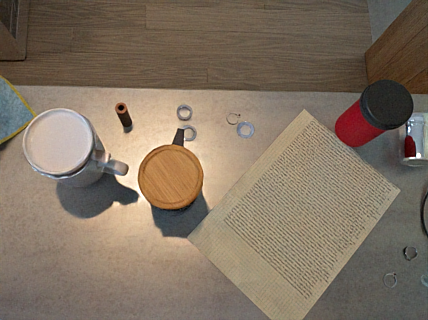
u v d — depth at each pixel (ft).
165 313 1.776
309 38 5.286
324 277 1.853
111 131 1.987
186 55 5.122
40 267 1.798
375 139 2.054
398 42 4.399
